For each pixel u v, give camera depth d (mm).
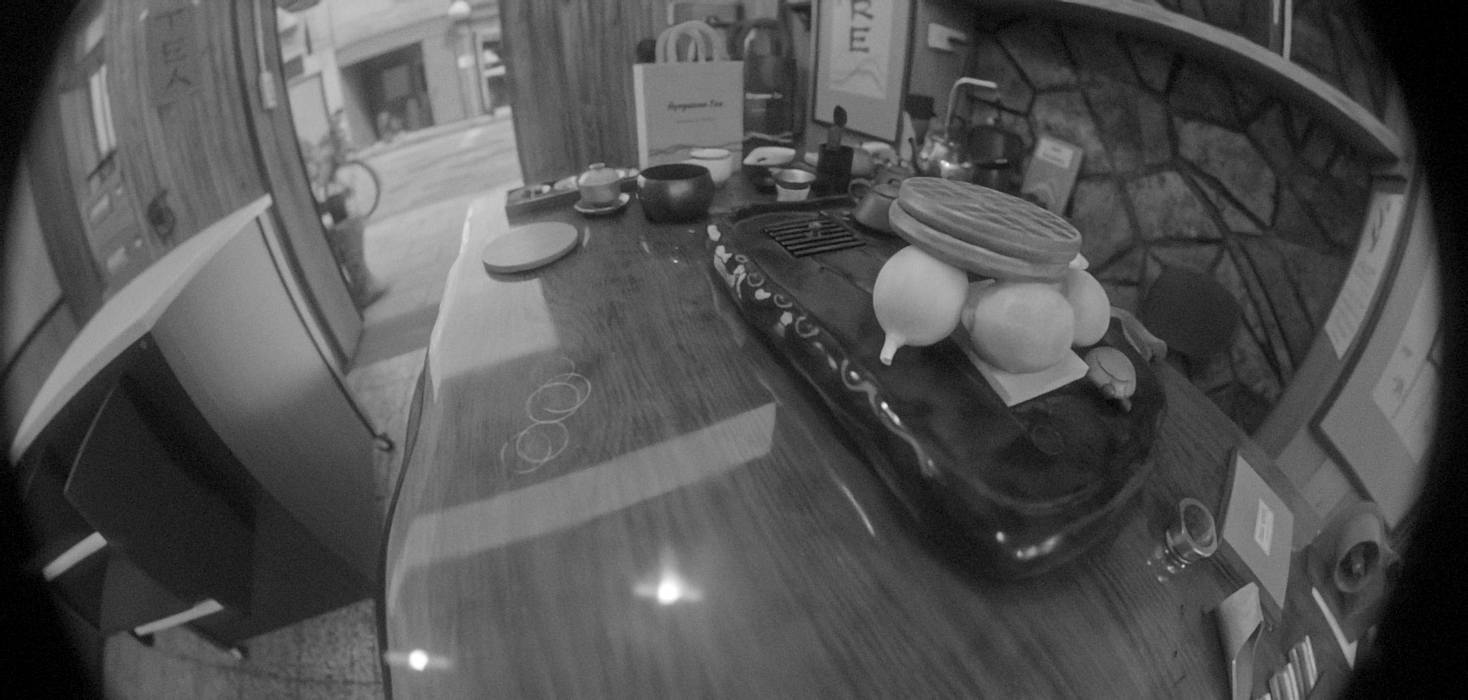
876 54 1088
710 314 458
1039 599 192
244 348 485
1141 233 745
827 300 399
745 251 474
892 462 254
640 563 238
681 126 816
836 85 1298
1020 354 258
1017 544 184
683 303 477
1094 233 878
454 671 165
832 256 475
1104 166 791
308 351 788
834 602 215
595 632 200
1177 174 595
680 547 248
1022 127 993
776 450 312
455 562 224
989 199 339
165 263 372
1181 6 385
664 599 219
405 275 2200
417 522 244
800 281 428
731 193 793
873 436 273
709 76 771
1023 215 303
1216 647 100
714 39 727
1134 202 739
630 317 455
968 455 246
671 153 843
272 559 458
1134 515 221
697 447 315
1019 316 253
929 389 298
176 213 524
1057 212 926
